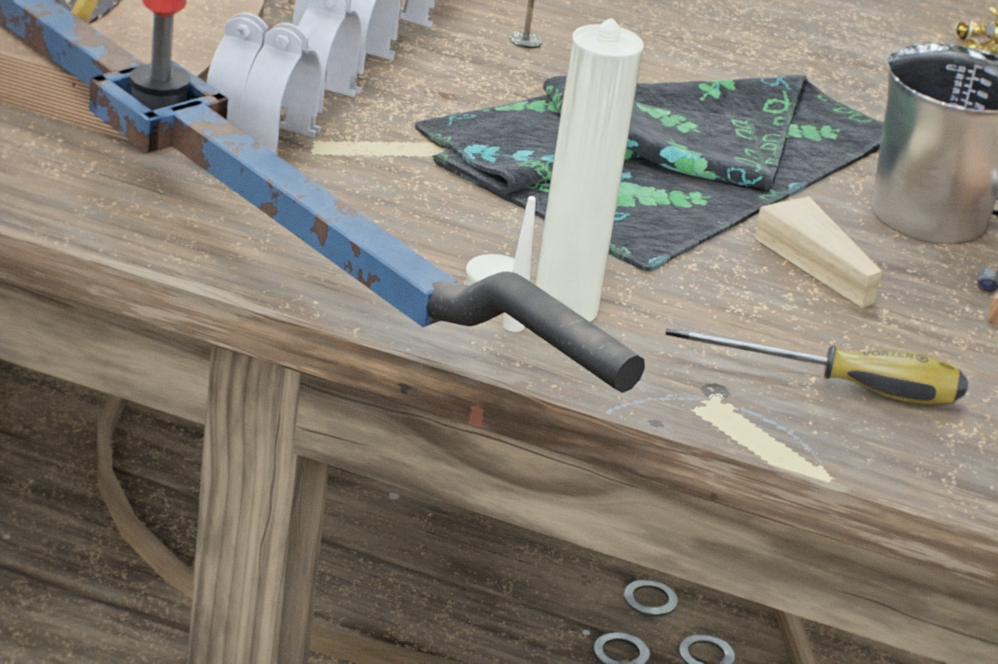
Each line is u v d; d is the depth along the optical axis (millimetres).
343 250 1750
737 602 2597
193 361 1910
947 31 2387
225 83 1949
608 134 1753
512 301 1626
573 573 2604
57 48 1970
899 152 1991
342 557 2578
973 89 2050
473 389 1766
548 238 1810
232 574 1998
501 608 2539
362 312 1814
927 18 2408
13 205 1883
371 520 2640
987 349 1881
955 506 1694
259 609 2005
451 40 2229
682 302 1883
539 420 1758
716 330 1854
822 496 1704
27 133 1983
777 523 1790
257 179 1807
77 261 1838
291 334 1800
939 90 2056
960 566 1691
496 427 1774
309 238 1778
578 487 1837
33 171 1931
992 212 2054
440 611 2522
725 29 2325
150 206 1907
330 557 2576
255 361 1888
